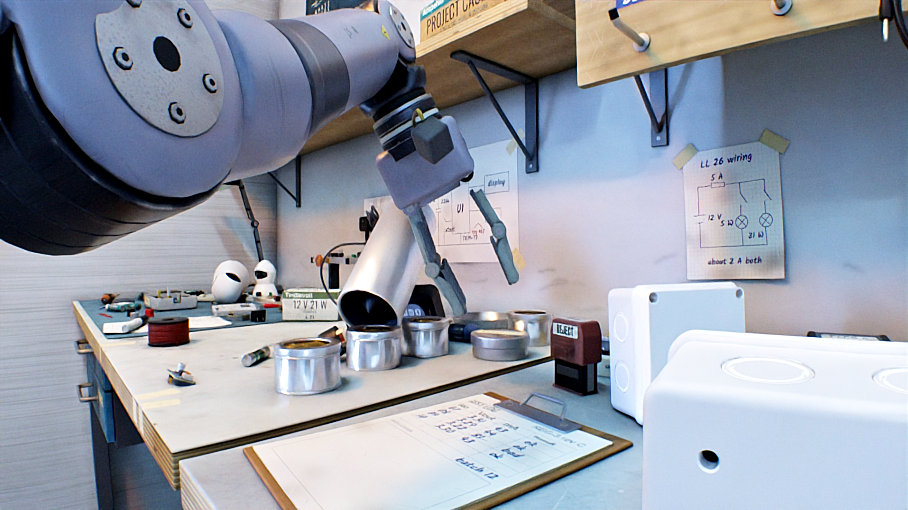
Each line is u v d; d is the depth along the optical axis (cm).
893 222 48.5
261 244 163.8
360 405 42.7
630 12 49.7
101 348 65.3
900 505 8.9
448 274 47.4
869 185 50.3
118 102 13.7
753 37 41.0
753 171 59.7
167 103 15.4
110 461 130.8
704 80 64.2
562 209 81.5
